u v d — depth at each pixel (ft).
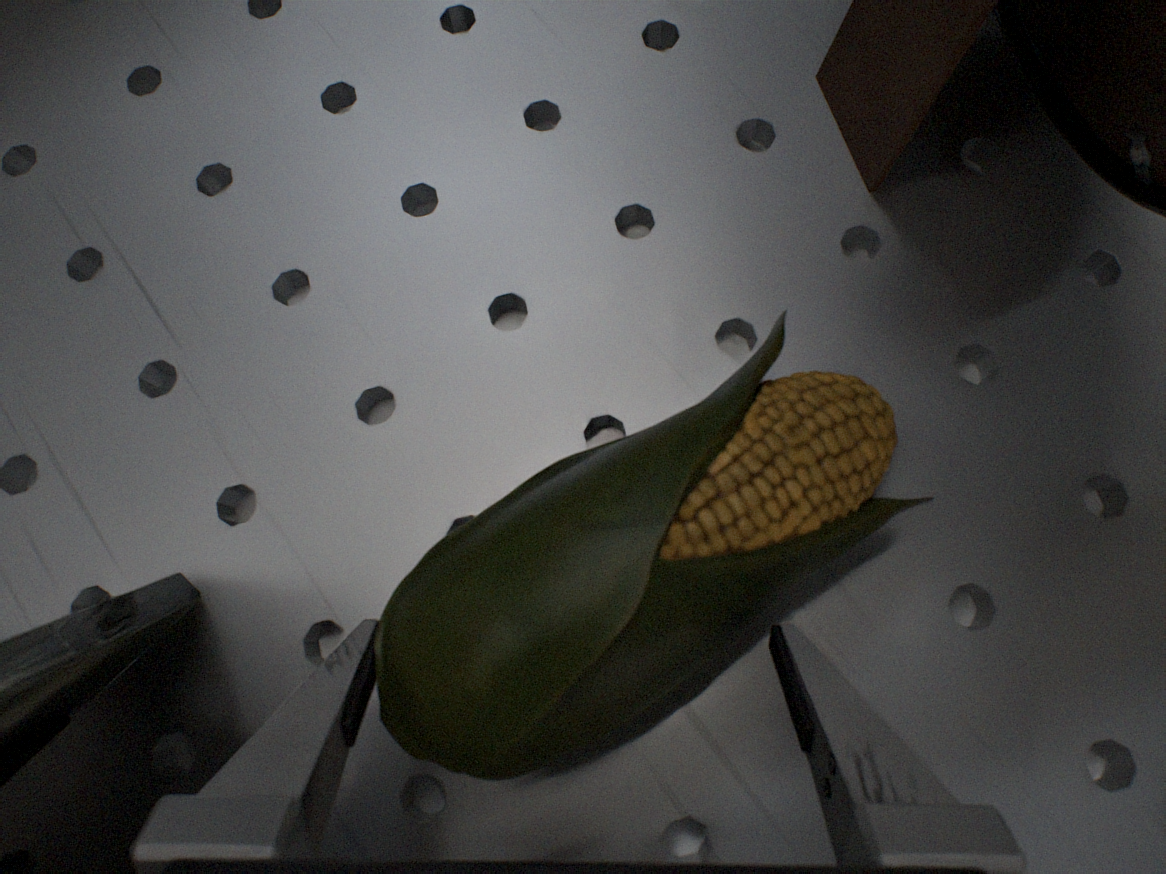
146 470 0.764
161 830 0.410
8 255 0.833
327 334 0.789
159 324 0.803
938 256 0.773
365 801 0.677
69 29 0.904
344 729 0.513
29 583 0.743
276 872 0.361
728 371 0.756
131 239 0.830
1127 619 0.679
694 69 0.843
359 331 0.788
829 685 0.532
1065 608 0.685
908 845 0.403
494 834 0.665
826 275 0.775
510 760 0.535
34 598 0.739
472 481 0.743
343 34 0.880
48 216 0.843
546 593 0.515
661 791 0.666
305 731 0.488
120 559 0.743
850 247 0.823
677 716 0.680
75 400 0.787
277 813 0.419
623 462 0.563
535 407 0.758
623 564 0.514
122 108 0.872
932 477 0.720
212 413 0.775
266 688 0.706
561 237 0.802
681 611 0.526
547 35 0.864
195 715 0.704
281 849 0.404
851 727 0.493
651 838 0.657
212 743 0.697
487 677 0.512
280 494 0.750
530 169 0.824
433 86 0.856
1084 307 0.752
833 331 0.760
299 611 0.722
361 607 0.719
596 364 0.765
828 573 0.703
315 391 0.775
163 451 0.768
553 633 0.509
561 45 0.860
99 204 0.843
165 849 0.401
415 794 0.713
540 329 0.778
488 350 0.775
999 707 0.668
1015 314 0.754
